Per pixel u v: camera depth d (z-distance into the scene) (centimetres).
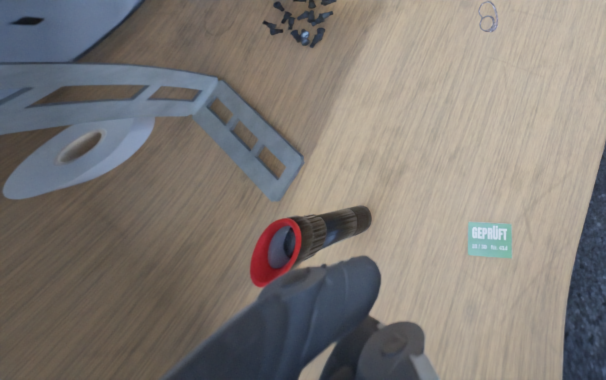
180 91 51.8
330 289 14.4
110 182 48.5
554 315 31.5
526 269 33.1
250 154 44.4
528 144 37.3
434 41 44.5
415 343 15.4
